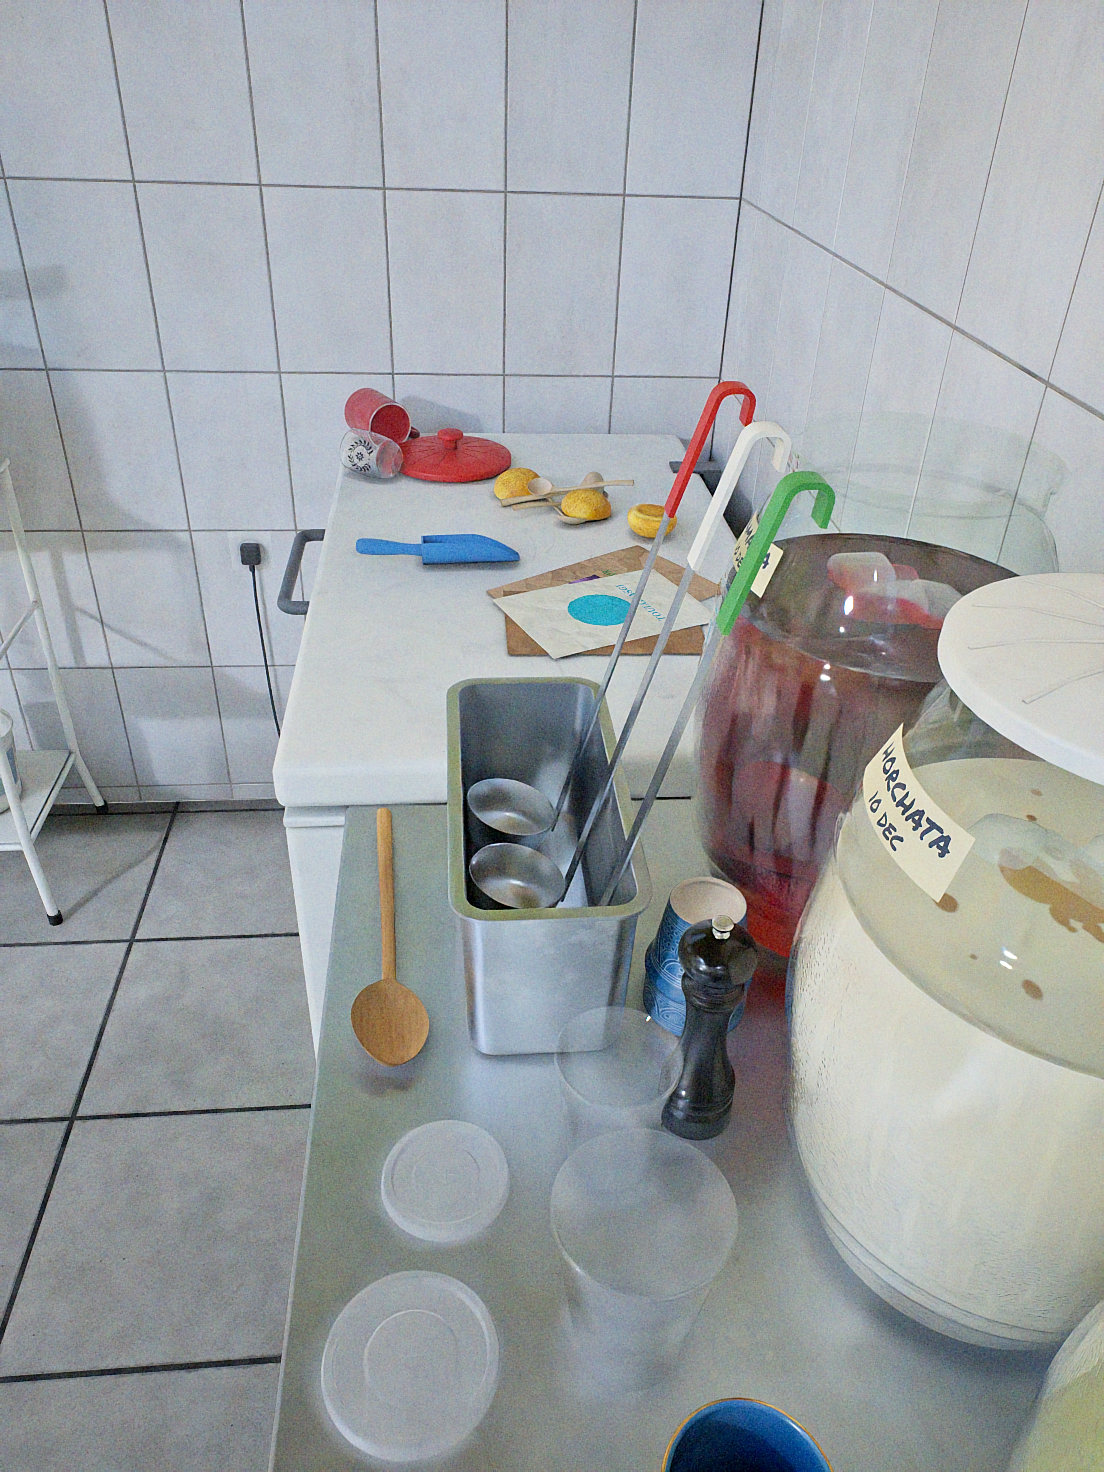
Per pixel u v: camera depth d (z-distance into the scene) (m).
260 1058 1.836
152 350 1.892
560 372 1.977
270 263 1.833
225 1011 1.919
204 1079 1.796
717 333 1.964
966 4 1.041
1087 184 0.851
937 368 1.118
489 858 0.928
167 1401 1.380
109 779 2.372
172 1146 1.688
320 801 1.097
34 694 2.241
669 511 0.828
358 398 1.853
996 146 0.990
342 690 1.194
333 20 1.654
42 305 1.836
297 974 1.999
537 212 1.827
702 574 1.482
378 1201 0.704
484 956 0.742
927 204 1.134
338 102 1.713
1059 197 0.891
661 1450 0.587
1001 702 0.459
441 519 1.610
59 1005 1.917
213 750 2.356
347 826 1.027
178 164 1.740
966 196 1.049
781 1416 0.506
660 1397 0.610
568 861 0.992
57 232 1.778
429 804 1.135
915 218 1.163
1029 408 0.943
